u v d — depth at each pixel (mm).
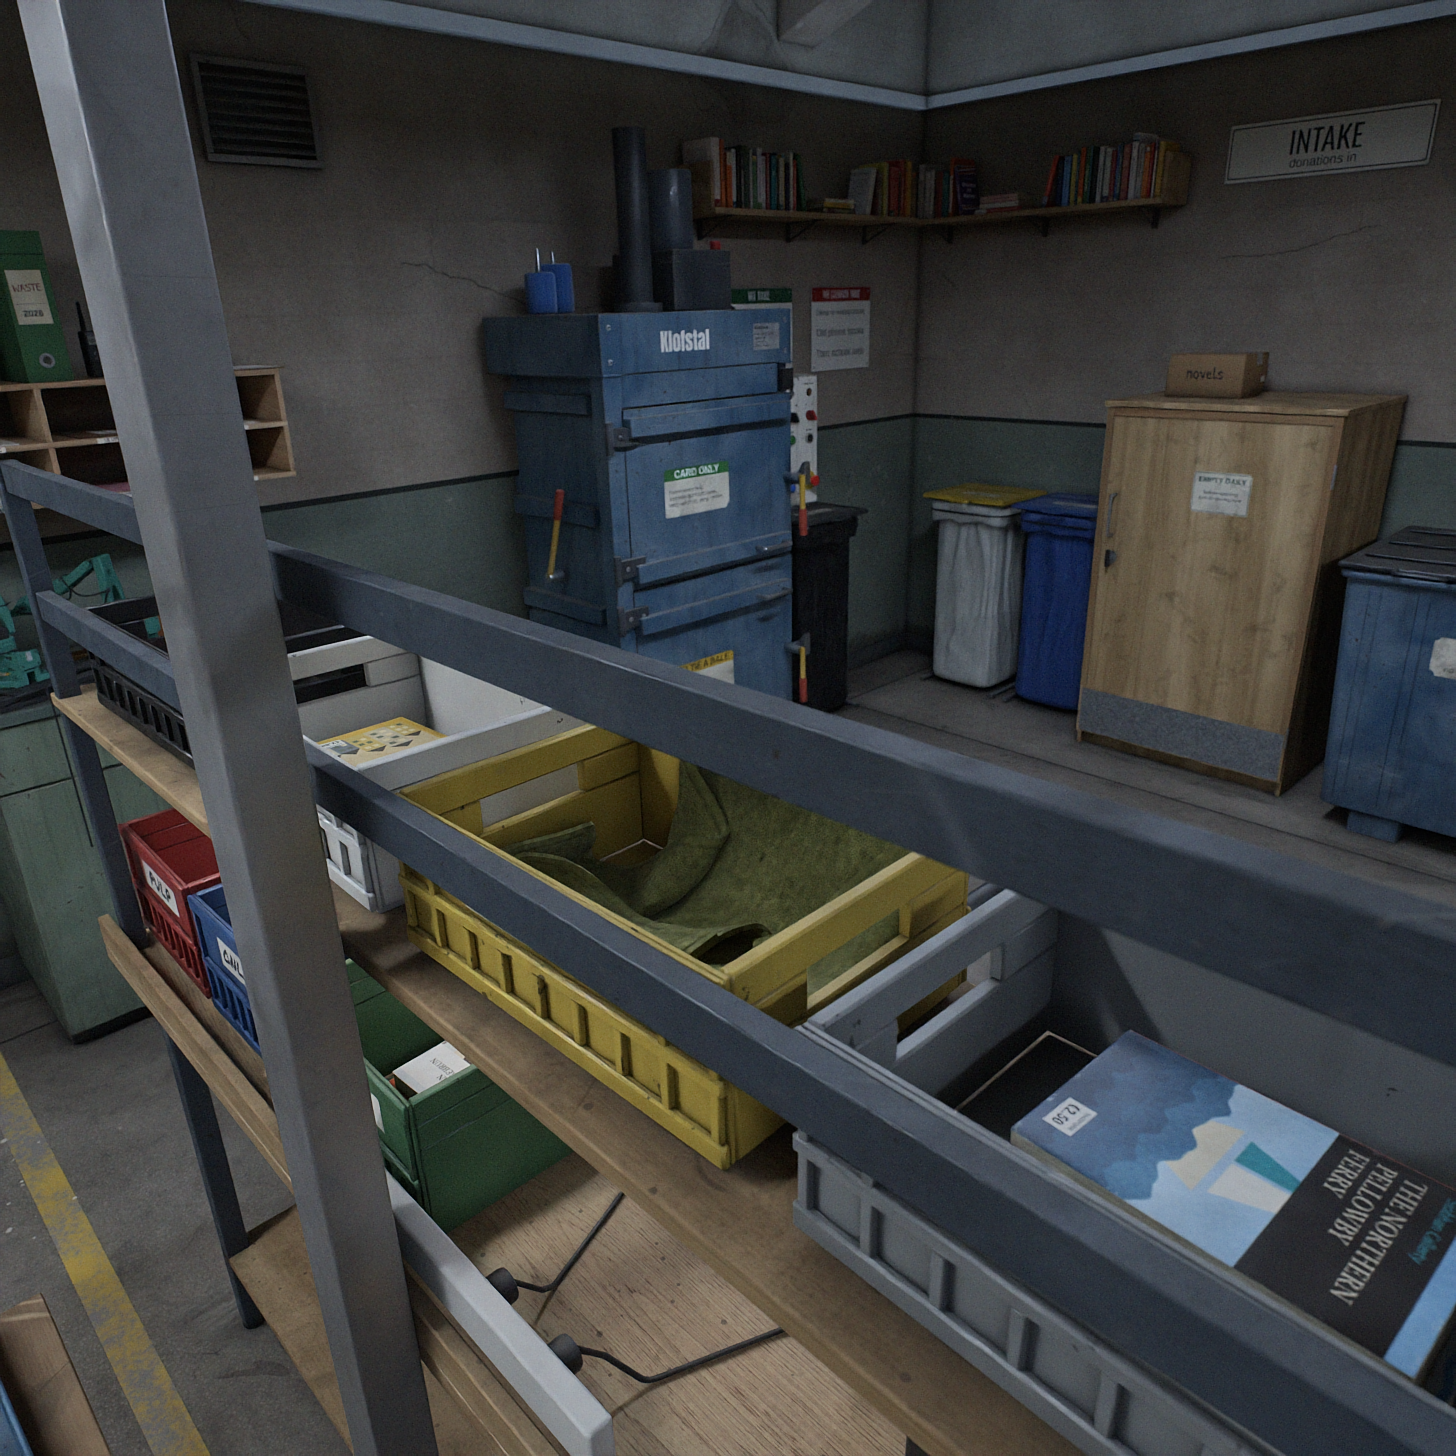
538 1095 736
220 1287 2131
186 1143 2509
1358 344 3985
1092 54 4377
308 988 859
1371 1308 458
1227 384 3971
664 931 836
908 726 4840
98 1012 2829
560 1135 720
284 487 3340
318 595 779
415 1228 1037
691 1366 1011
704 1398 987
